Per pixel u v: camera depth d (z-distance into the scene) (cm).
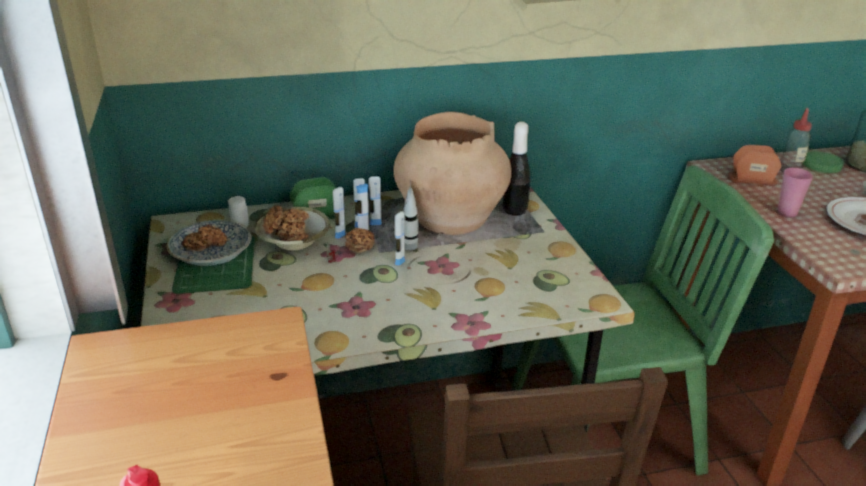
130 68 185.1
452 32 200.9
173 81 189.2
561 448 174.6
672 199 247.8
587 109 222.9
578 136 226.8
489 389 257.8
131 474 66.9
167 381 117.2
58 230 123.0
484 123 195.5
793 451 236.2
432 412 183.8
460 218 190.3
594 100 222.0
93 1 175.7
